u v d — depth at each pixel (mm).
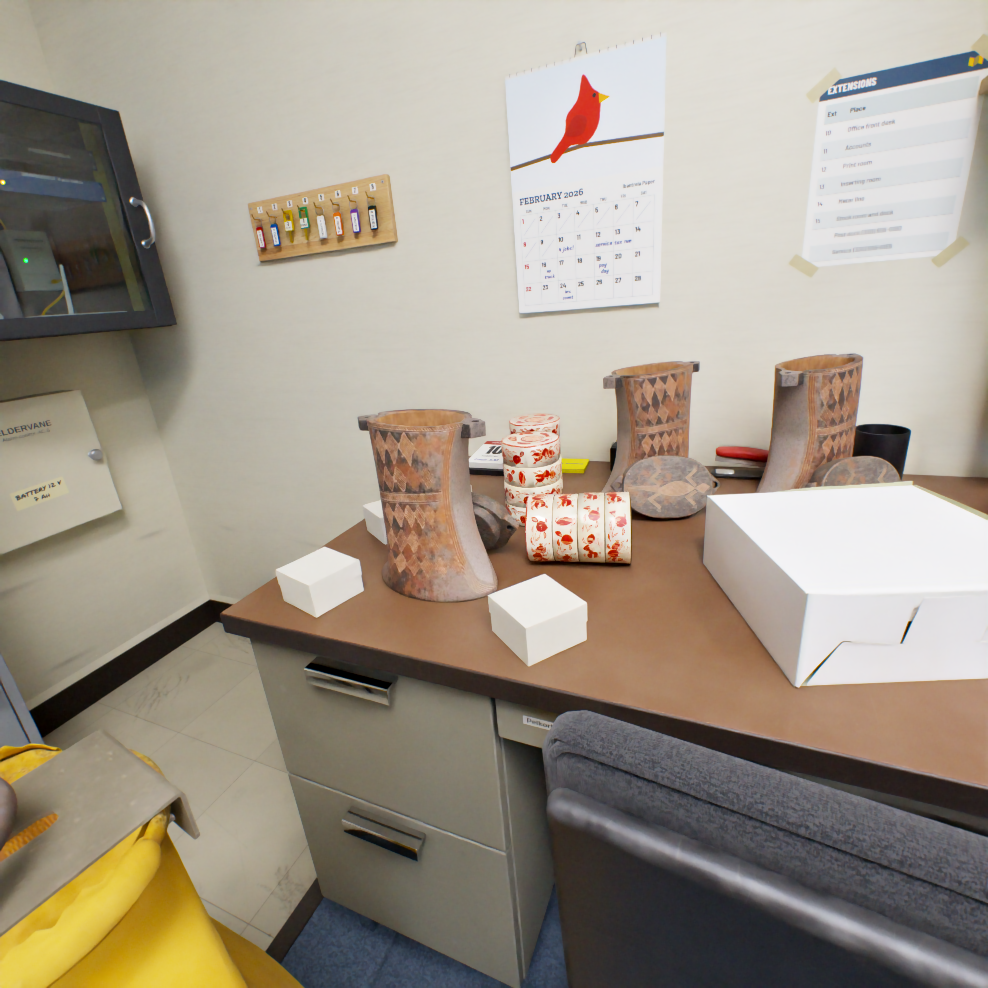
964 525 573
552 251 1101
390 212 1209
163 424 1818
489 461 1199
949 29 780
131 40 1344
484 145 1093
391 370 1373
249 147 1314
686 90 929
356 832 775
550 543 736
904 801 449
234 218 1406
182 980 322
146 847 309
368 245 1261
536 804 801
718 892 228
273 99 1245
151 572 1850
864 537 564
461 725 641
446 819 719
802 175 905
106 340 1668
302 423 1560
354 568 732
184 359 1666
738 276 993
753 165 927
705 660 555
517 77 1018
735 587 630
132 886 293
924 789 416
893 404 965
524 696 553
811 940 213
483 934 780
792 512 636
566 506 738
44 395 1440
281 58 1203
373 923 1001
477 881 740
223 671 1797
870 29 813
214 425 1716
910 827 219
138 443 1780
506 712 603
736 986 250
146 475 1812
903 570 497
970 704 471
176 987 318
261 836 1212
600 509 724
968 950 196
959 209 841
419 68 1092
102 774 364
